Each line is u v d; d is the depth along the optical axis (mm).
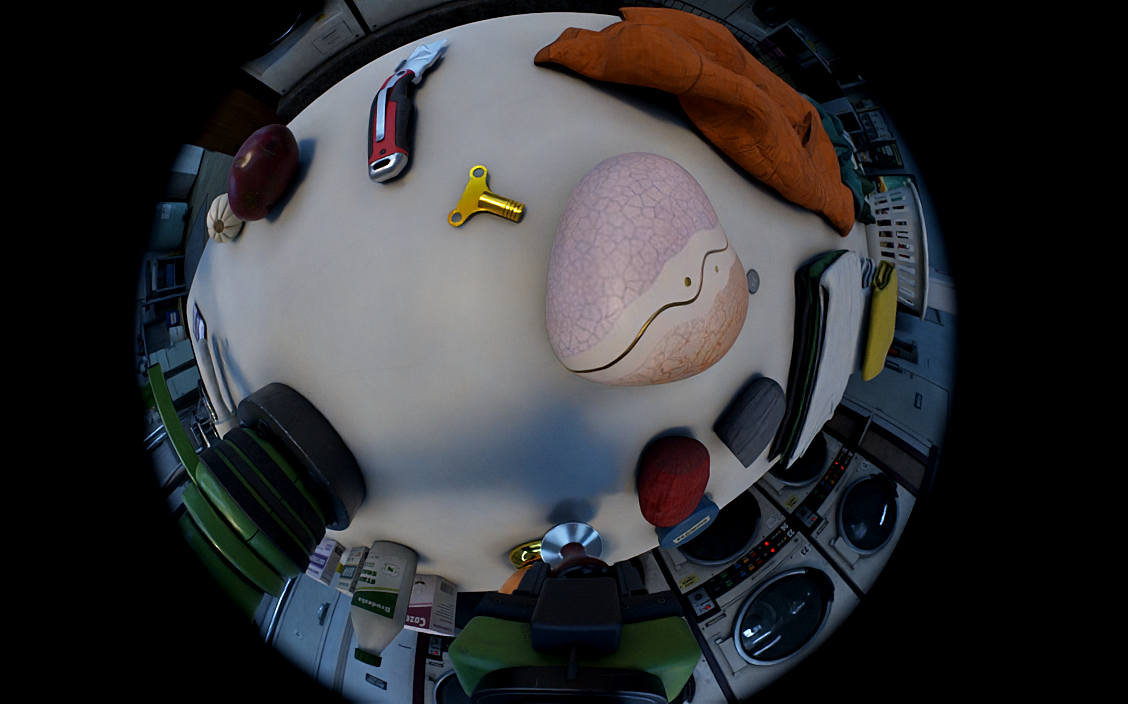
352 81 73
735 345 184
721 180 143
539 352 161
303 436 118
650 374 112
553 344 124
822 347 155
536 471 187
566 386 170
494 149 123
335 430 156
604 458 193
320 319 133
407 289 139
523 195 134
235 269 95
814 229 168
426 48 71
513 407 169
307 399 145
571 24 83
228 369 115
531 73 105
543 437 179
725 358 185
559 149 128
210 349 98
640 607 54
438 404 161
